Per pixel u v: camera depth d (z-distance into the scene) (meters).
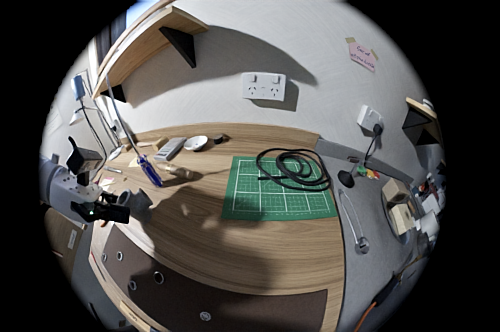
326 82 0.177
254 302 0.090
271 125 0.316
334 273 0.099
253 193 0.219
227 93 0.274
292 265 0.127
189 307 0.076
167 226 0.172
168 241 0.153
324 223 0.167
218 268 0.130
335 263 0.111
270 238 0.161
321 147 0.323
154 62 0.169
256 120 0.328
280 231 0.168
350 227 0.164
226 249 0.151
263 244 0.155
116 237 0.127
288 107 0.272
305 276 0.110
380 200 0.187
